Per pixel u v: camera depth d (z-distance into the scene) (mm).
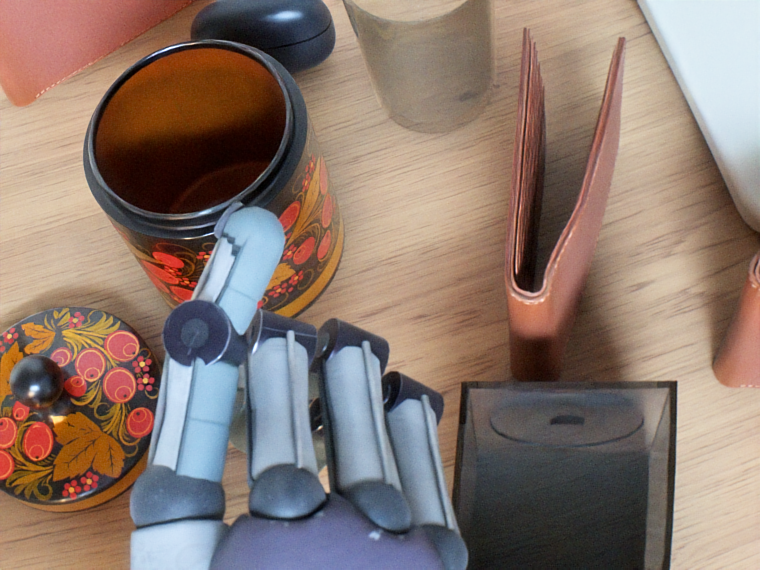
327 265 501
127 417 486
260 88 488
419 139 537
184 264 458
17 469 487
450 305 489
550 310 402
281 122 501
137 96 493
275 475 252
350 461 266
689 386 433
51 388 474
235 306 278
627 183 491
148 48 616
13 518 496
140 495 265
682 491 411
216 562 248
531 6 557
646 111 507
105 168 476
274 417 271
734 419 418
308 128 451
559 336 433
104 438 483
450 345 479
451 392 467
